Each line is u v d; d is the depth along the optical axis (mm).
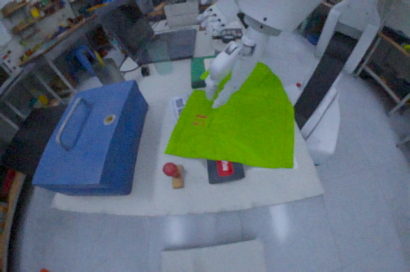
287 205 887
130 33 479
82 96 285
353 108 1403
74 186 175
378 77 1393
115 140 225
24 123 722
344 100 1473
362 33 426
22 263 452
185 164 285
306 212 854
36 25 1057
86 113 251
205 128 326
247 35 170
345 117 1325
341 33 505
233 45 159
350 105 1429
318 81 626
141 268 657
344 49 497
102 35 2236
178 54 517
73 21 1557
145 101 359
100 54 2186
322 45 547
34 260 512
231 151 280
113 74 377
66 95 1557
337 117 835
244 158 276
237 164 268
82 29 1486
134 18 511
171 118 354
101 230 760
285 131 327
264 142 311
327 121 816
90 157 195
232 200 246
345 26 458
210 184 262
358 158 1061
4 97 646
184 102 381
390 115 1323
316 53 597
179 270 606
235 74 210
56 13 1328
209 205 241
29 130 680
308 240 754
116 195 237
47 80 1421
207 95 207
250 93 403
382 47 1502
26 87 1067
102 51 2162
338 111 866
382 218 767
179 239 773
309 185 257
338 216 820
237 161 268
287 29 148
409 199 808
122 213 226
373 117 1331
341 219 807
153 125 342
